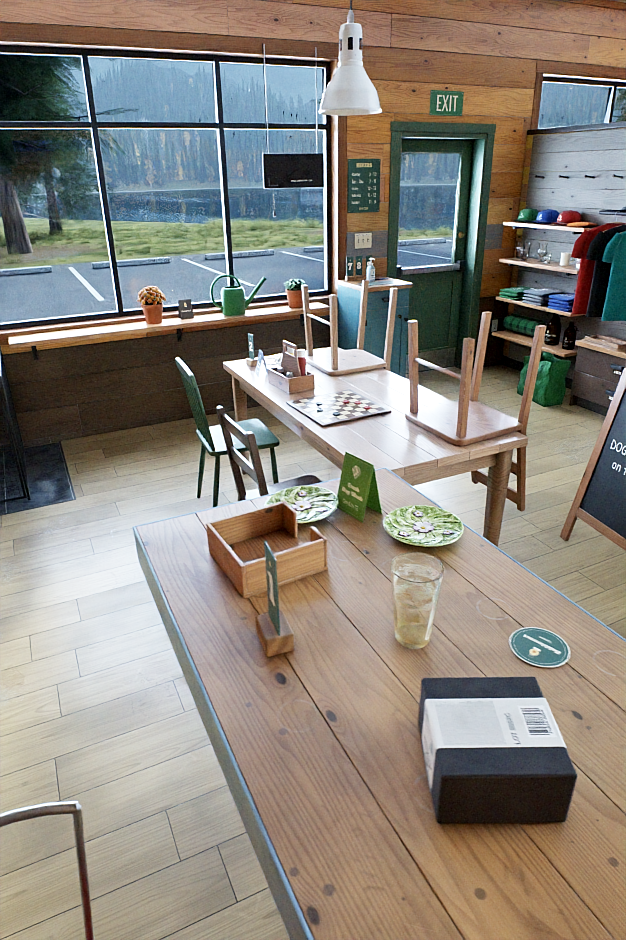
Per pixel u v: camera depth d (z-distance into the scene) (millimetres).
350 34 2518
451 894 687
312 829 762
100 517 3596
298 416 2932
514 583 1214
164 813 1900
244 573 1165
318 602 1173
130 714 2260
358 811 783
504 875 705
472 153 5410
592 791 800
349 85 2547
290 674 1004
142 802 1935
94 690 2370
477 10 4784
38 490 3916
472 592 1191
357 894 690
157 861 1763
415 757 854
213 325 4838
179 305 4571
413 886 697
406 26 4596
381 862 723
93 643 2614
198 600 1186
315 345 5297
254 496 2831
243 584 1174
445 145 5277
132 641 2621
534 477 3957
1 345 4237
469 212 5600
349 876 709
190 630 1107
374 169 4915
